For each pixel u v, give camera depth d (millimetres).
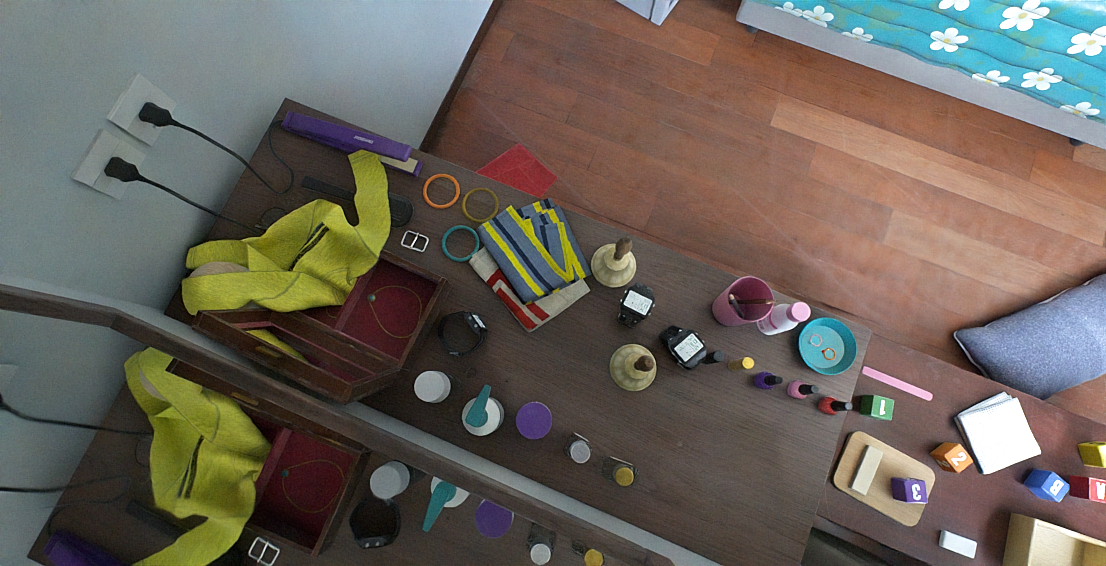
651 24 2031
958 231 1852
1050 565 976
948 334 1782
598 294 965
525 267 959
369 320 950
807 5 1705
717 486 897
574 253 974
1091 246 1832
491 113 1971
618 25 2033
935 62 1701
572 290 961
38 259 771
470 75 2003
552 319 958
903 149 1914
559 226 984
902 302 1806
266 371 852
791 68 1985
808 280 1827
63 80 710
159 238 961
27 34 652
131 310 876
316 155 1028
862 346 938
